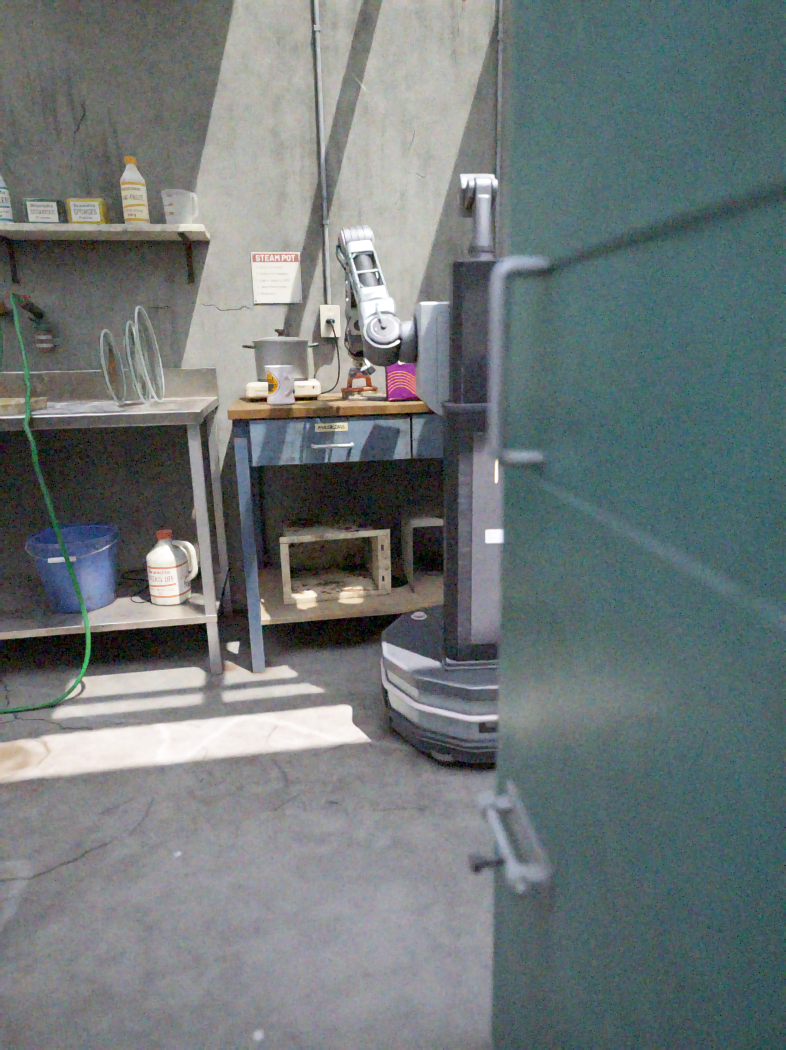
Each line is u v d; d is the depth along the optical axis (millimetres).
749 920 362
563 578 610
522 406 714
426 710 1663
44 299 2377
